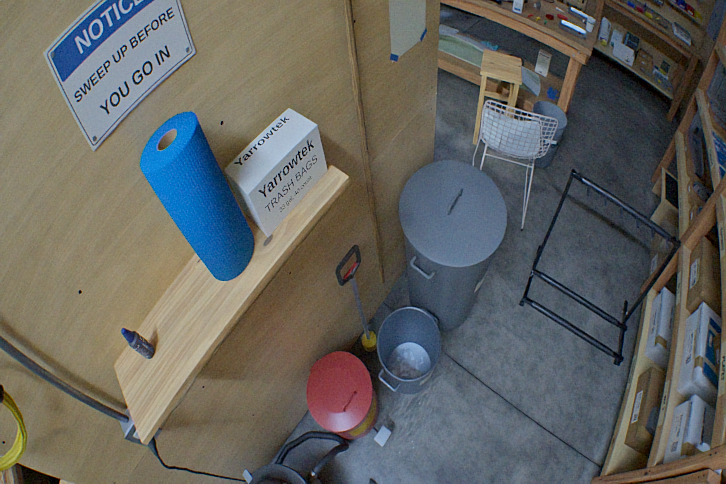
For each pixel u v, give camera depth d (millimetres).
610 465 1203
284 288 1005
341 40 774
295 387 1342
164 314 557
